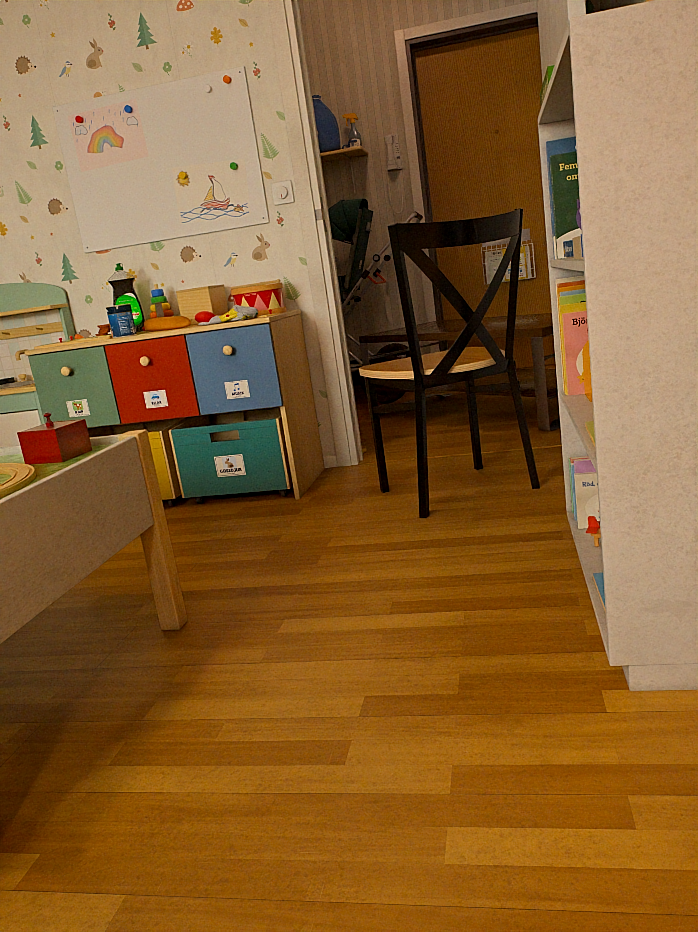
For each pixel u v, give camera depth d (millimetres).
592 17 1014
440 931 863
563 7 1791
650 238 1074
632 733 1159
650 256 1080
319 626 1674
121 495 1563
